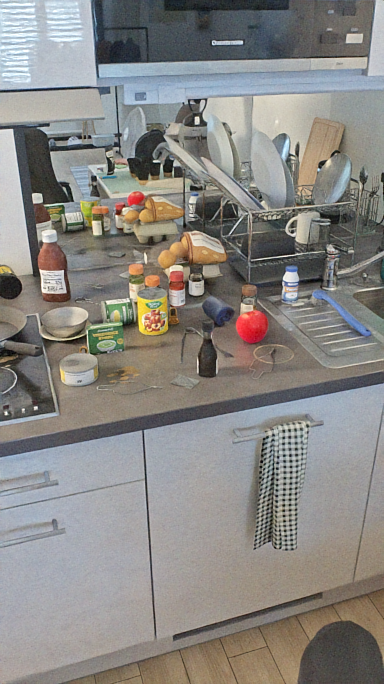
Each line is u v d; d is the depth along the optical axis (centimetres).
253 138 179.5
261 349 146.7
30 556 133.0
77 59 112.8
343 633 53.0
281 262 182.4
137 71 116.7
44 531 131.0
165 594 152.3
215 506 143.4
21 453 117.8
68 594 141.9
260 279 185.7
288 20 120.7
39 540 131.7
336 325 159.0
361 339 152.0
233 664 169.0
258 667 168.1
